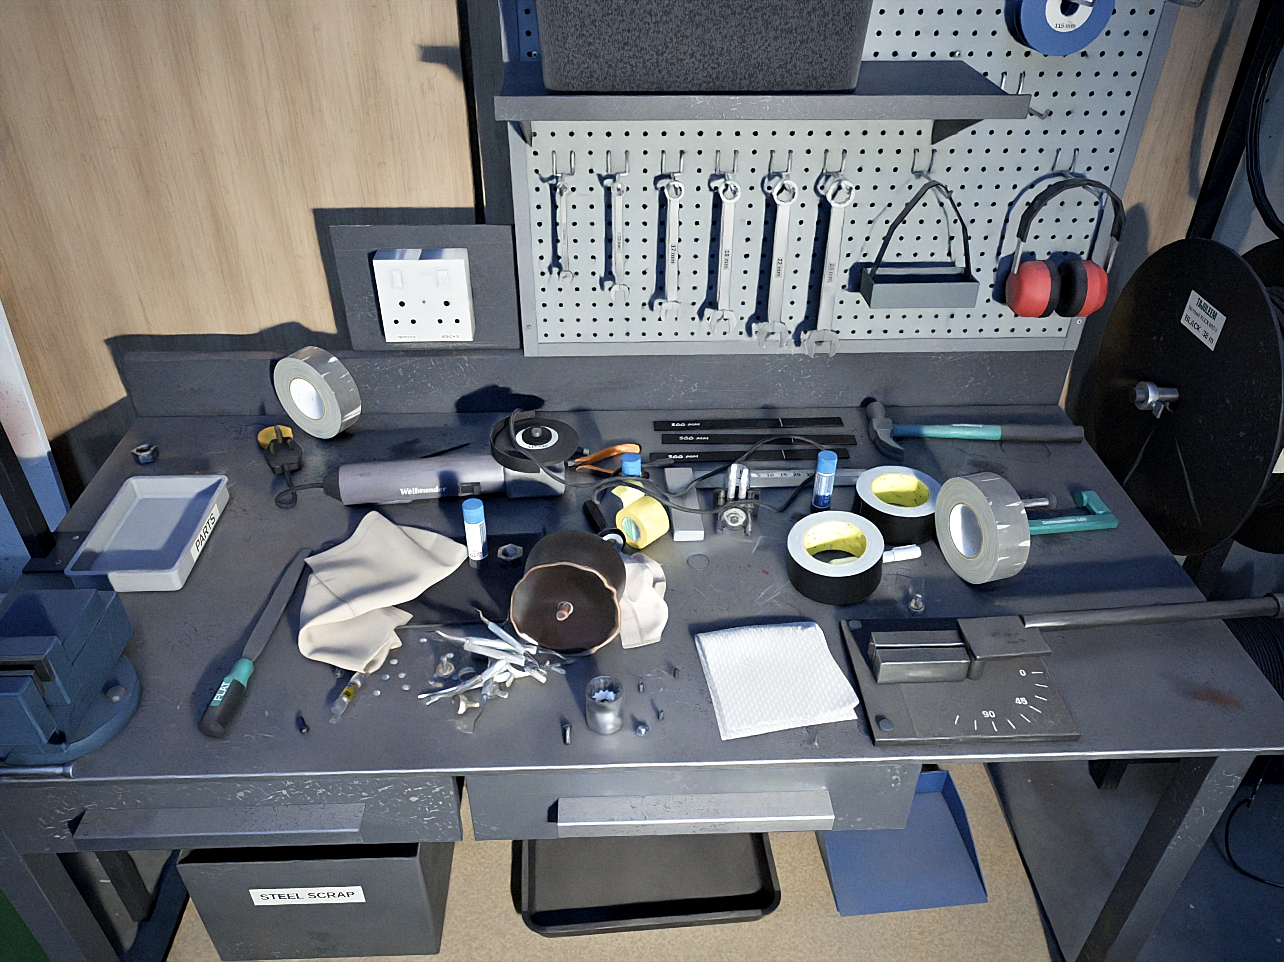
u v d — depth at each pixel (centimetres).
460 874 161.1
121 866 163.0
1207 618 108.4
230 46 139.1
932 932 153.4
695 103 104.1
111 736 100.0
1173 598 118.8
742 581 120.7
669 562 123.7
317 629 112.2
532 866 160.0
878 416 148.9
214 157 147.3
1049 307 134.1
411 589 115.0
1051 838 187.6
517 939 152.0
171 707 103.6
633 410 154.8
